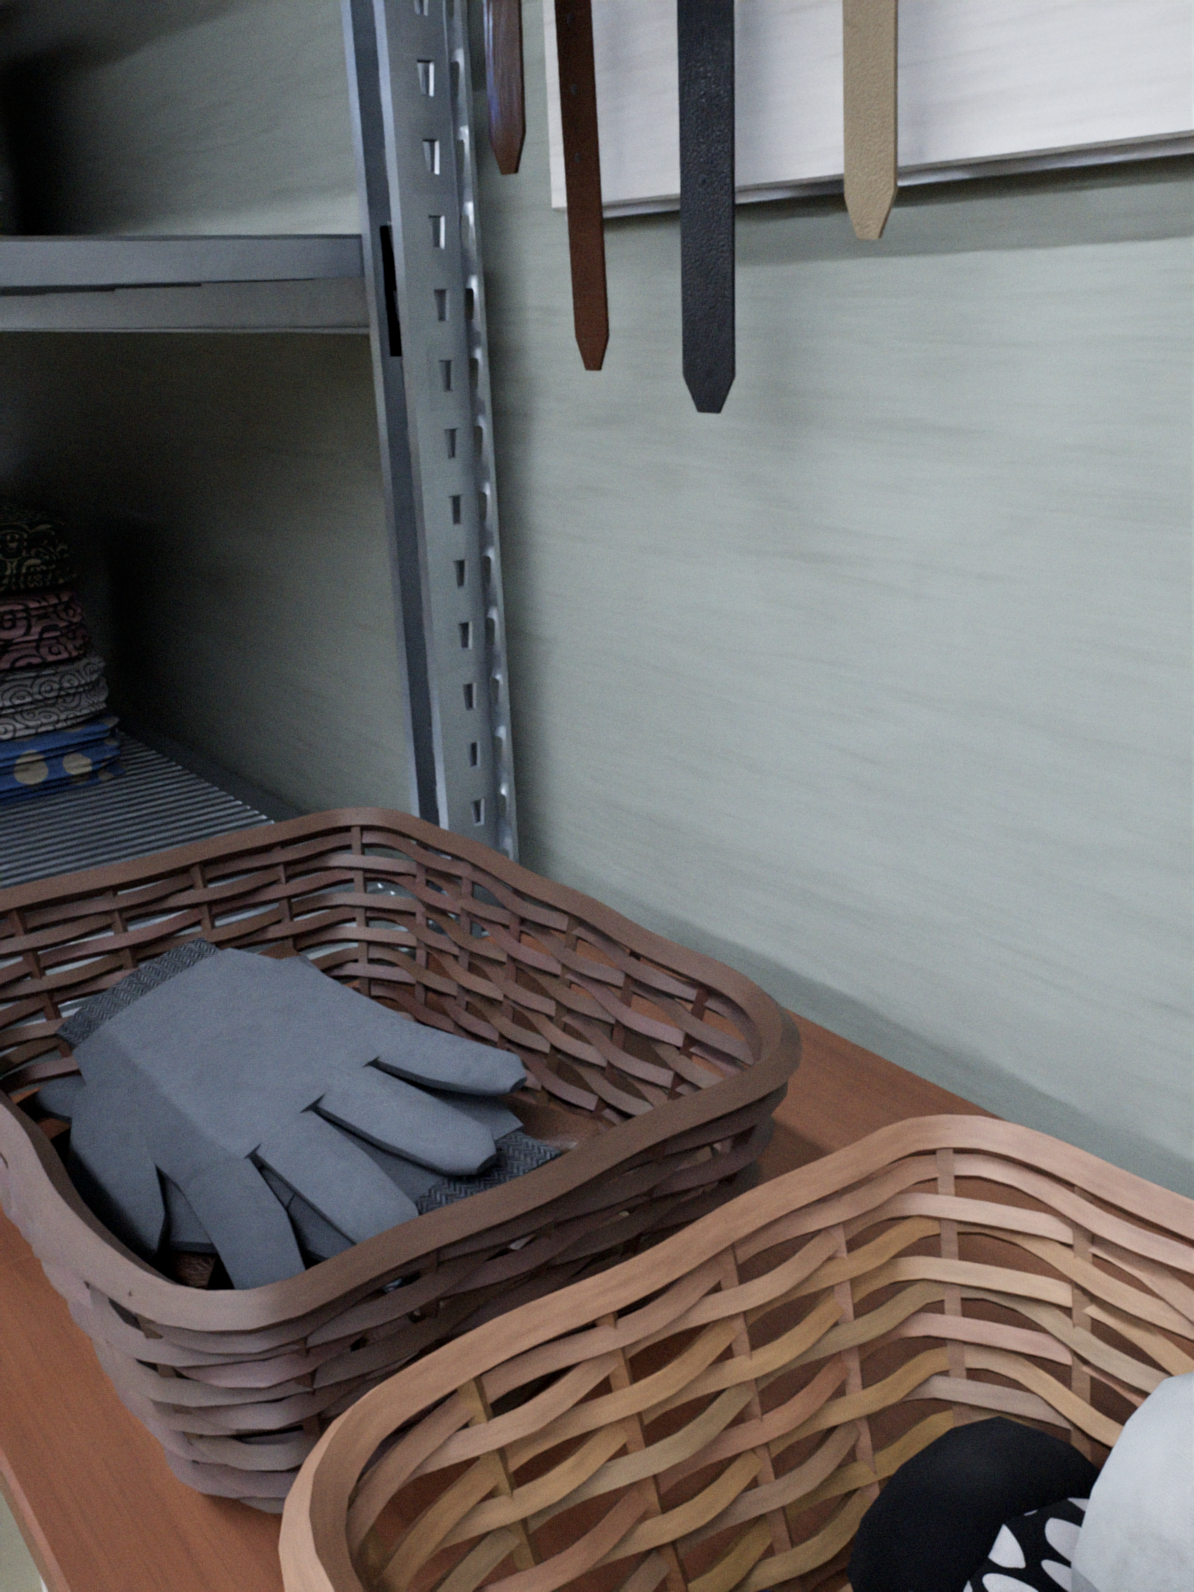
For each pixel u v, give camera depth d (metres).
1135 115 0.433
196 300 0.956
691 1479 0.401
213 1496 0.402
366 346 0.868
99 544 1.344
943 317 0.528
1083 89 0.445
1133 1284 0.470
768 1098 0.422
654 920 0.762
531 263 0.719
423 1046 0.470
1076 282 0.483
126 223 1.118
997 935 0.574
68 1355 0.458
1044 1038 0.567
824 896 0.650
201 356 1.063
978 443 0.528
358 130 0.699
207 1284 0.436
